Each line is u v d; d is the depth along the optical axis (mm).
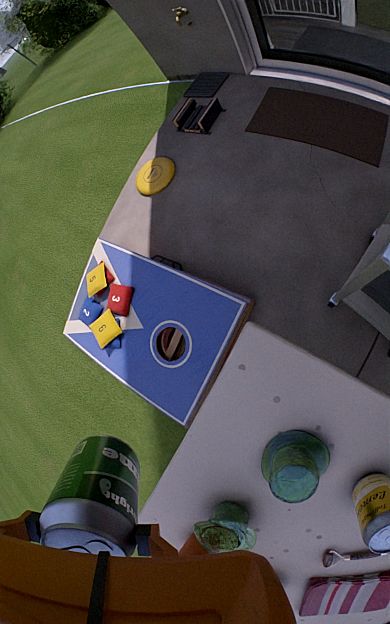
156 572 70
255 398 345
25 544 68
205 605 51
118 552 99
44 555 65
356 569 253
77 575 59
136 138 1475
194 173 1210
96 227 1552
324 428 307
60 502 104
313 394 315
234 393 356
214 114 1130
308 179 994
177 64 1172
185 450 383
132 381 1129
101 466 149
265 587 56
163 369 1068
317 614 246
